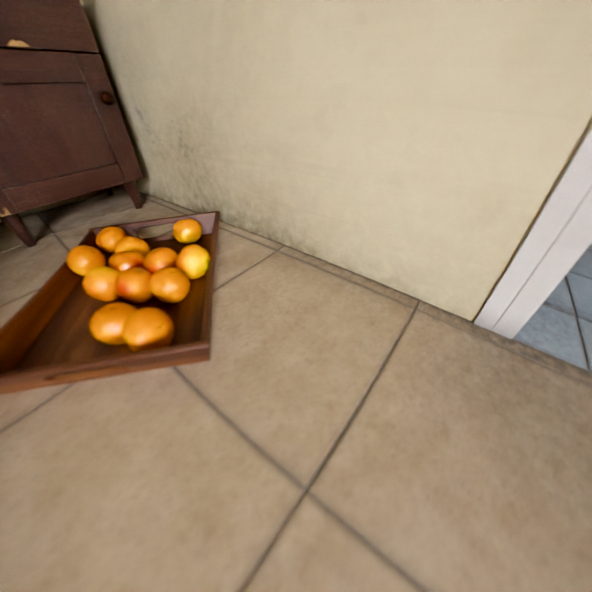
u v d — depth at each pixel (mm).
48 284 400
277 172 489
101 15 544
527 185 264
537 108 225
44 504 204
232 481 229
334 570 179
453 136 285
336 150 390
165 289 378
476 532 194
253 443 259
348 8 272
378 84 302
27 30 439
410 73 275
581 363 330
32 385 276
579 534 188
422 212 361
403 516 206
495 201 293
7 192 516
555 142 230
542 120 228
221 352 353
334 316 412
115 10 506
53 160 565
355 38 287
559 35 190
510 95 233
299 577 176
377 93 308
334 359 346
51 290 402
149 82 573
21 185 531
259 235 641
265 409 289
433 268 397
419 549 188
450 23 229
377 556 185
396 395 302
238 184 579
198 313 400
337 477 233
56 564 174
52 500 207
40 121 517
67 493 212
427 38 247
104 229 524
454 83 255
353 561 183
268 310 422
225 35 387
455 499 215
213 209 701
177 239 557
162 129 647
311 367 336
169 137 647
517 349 353
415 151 321
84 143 602
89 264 452
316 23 301
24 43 444
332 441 261
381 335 380
